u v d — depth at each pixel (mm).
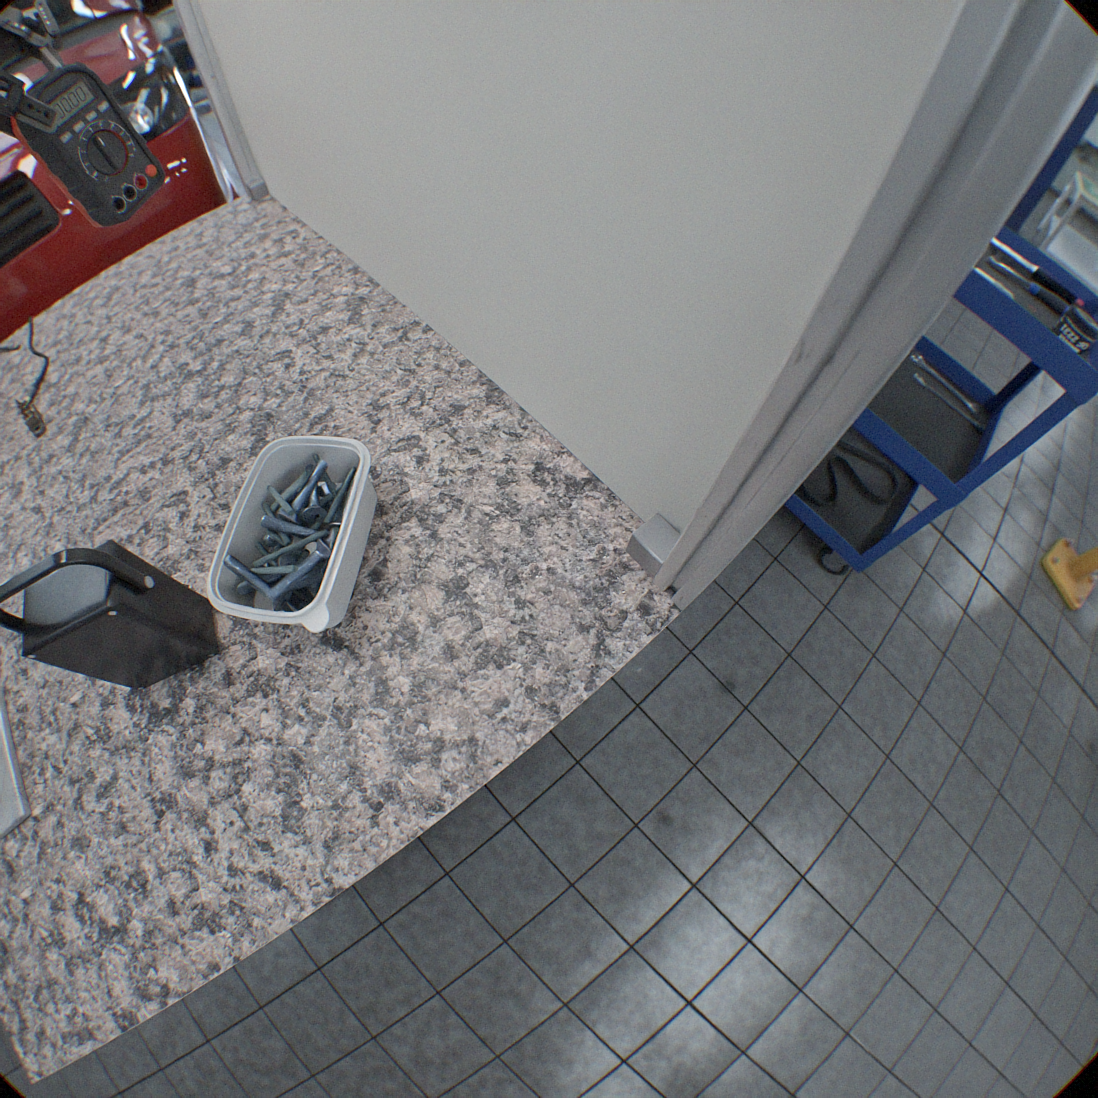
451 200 364
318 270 660
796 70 124
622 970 786
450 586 423
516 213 314
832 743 1001
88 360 588
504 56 215
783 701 1051
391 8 239
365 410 517
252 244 718
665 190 211
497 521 454
